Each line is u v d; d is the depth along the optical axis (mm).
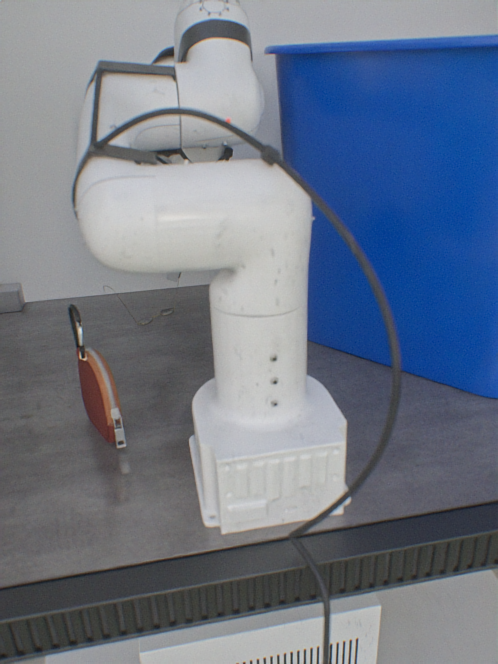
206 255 425
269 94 905
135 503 519
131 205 403
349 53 598
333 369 727
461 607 1184
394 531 482
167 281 997
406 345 695
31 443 606
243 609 461
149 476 552
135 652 1117
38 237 926
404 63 565
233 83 557
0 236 914
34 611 423
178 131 565
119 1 815
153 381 714
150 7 825
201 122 562
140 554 465
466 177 570
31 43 815
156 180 410
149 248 412
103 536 484
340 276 718
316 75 632
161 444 597
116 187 407
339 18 879
